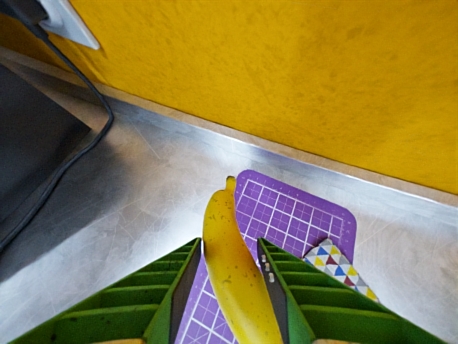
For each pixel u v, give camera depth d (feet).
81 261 0.729
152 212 0.799
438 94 0.443
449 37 0.362
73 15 0.600
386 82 0.447
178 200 0.821
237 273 0.343
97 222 0.783
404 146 0.597
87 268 0.720
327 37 0.405
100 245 0.749
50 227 0.777
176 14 0.480
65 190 0.836
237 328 0.313
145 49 0.620
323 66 0.456
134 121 0.990
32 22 0.593
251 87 0.586
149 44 0.596
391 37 0.378
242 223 0.776
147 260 0.728
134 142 0.938
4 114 0.683
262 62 0.499
